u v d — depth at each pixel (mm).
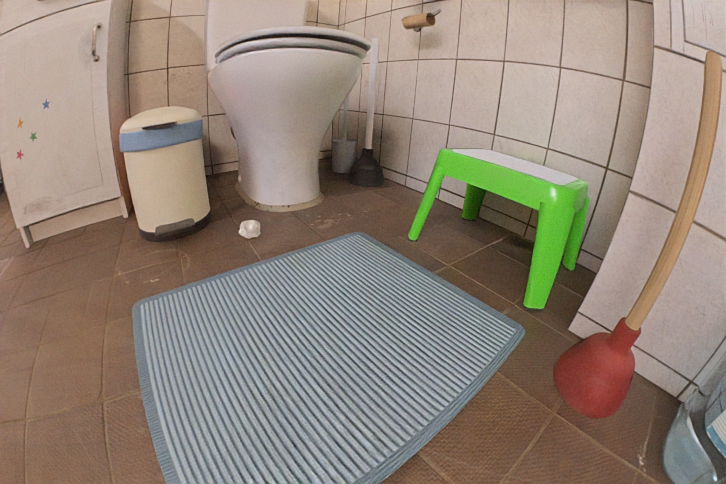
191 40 757
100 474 131
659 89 203
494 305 453
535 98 575
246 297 421
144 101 752
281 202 742
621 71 387
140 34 621
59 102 378
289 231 645
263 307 405
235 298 415
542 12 470
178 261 494
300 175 734
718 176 165
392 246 616
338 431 248
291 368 314
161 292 405
